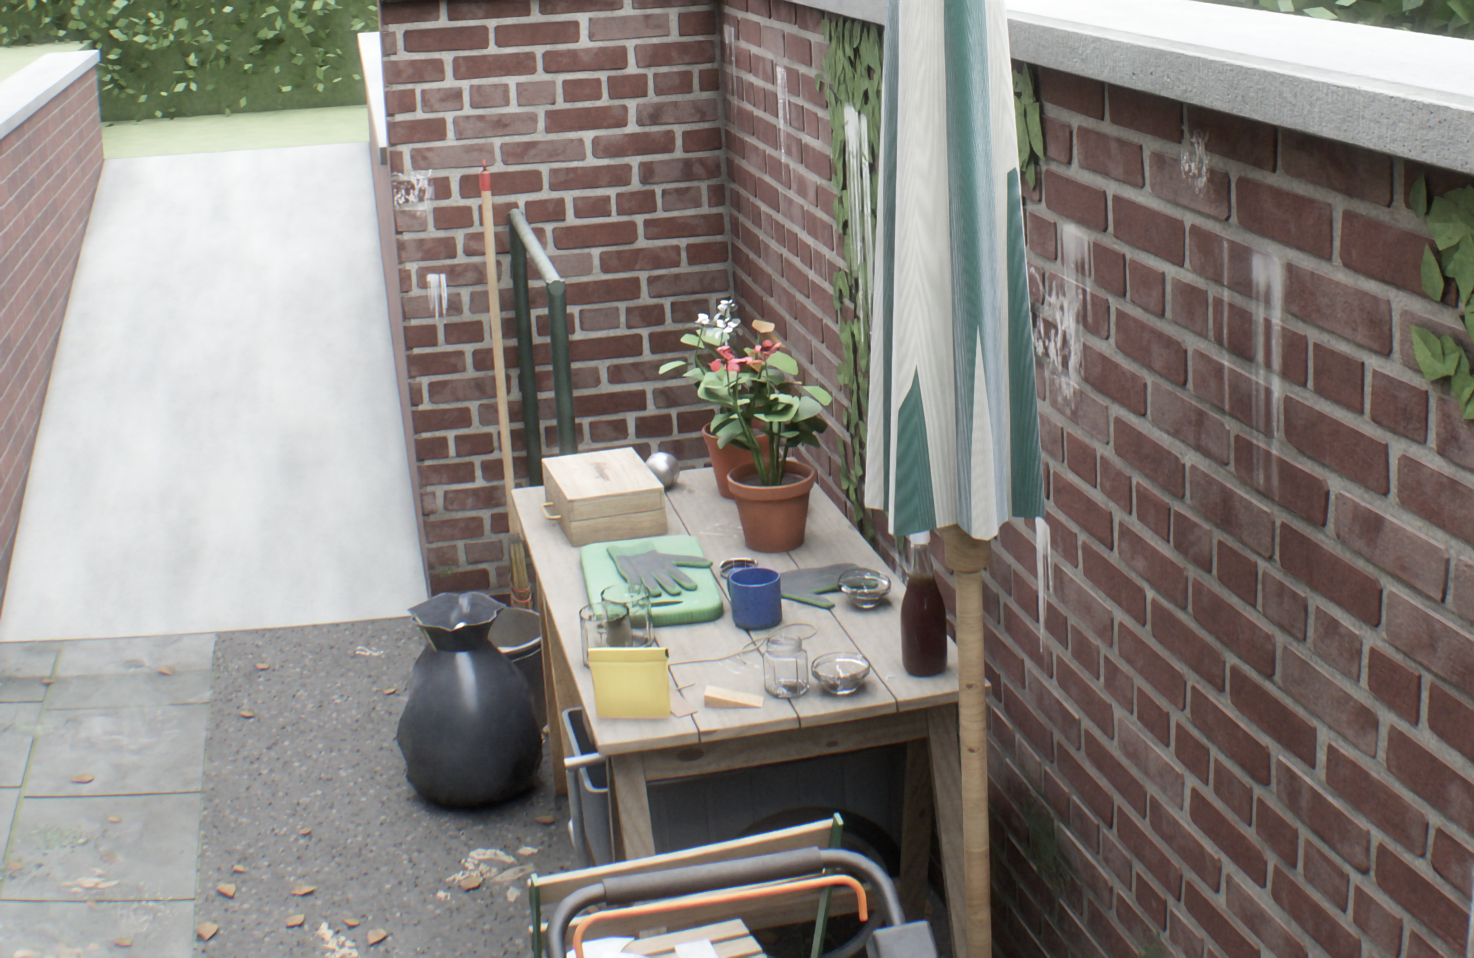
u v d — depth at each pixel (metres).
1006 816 2.903
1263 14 2.471
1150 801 2.331
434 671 3.678
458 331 4.527
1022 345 2.249
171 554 4.947
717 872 1.841
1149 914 2.344
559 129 4.576
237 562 4.944
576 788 2.988
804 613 2.974
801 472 3.349
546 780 3.824
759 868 1.853
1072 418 2.545
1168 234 2.218
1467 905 1.604
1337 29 2.233
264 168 7.916
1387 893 1.750
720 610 2.960
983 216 2.208
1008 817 2.893
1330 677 1.870
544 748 3.996
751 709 2.611
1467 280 1.598
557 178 4.581
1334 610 1.863
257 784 3.751
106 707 4.086
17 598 4.630
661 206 4.669
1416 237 1.689
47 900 3.117
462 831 3.582
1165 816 2.285
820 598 3.010
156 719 4.041
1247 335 2.030
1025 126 2.636
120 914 3.109
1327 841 1.869
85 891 3.179
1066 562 2.602
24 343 5.519
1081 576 2.549
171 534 5.050
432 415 4.519
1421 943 1.677
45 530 4.988
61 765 3.740
